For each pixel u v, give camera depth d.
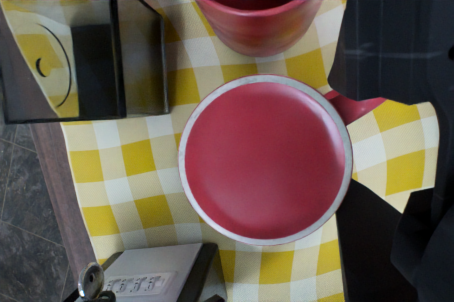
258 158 0.139
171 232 0.258
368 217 0.137
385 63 0.069
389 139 0.220
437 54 0.057
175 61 0.233
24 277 1.522
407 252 0.068
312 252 0.242
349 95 0.077
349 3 0.068
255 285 0.254
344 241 0.127
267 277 0.251
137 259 0.238
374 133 0.221
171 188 0.251
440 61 0.058
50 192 0.270
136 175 0.254
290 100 0.132
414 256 0.066
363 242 0.125
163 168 0.249
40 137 0.263
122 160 0.254
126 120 0.247
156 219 0.258
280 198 0.140
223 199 0.144
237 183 0.142
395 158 0.221
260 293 0.255
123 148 0.252
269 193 0.141
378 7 0.066
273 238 0.142
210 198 0.145
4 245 1.508
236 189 0.143
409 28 0.059
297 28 0.167
